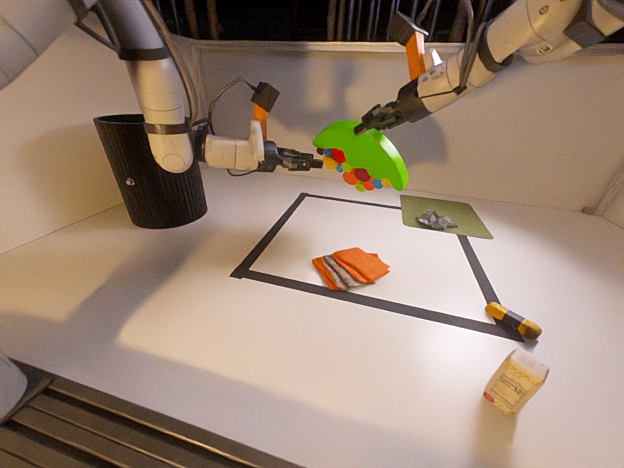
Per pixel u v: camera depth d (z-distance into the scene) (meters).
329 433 0.354
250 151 0.541
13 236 0.685
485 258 0.750
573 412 0.394
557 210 1.096
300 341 0.478
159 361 0.433
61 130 0.747
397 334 0.502
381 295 0.595
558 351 0.487
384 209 1.026
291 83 1.149
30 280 0.588
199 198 0.866
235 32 5.350
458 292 0.617
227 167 0.552
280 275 0.641
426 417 0.377
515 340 0.503
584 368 0.459
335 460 0.329
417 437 0.355
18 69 0.246
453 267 0.704
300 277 0.638
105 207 0.908
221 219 0.888
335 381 0.417
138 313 0.519
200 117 1.297
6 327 0.479
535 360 0.356
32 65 0.665
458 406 0.393
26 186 0.693
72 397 0.350
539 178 1.077
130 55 0.361
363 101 1.108
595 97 0.911
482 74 0.392
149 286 0.587
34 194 0.712
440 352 0.472
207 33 5.560
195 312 0.527
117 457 0.292
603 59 0.861
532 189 1.104
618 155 0.974
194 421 0.360
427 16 7.158
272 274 0.643
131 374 0.412
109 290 0.571
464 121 1.047
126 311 0.522
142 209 0.772
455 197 1.180
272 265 0.675
